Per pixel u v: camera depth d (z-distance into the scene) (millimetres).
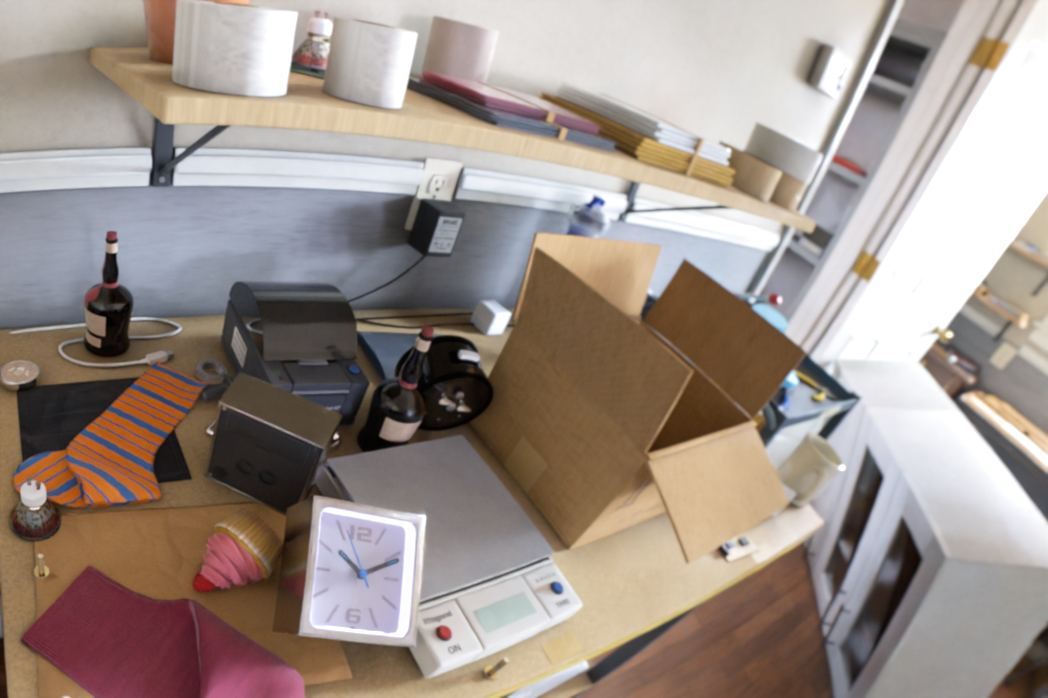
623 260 525
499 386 584
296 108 345
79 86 585
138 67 433
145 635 451
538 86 591
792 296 1386
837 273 966
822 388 654
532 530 469
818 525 459
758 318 410
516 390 557
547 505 522
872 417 823
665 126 367
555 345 485
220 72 341
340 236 750
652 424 374
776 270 1445
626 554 478
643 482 426
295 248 758
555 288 460
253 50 326
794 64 495
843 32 424
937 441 615
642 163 383
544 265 465
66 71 571
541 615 411
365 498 510
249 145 650
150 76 397
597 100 431
